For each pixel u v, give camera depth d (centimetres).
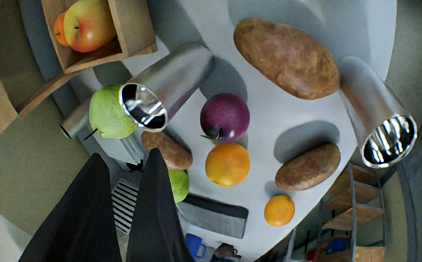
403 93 59.5
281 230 46.1
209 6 14.3
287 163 22.3
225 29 15.6
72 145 39.4
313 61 10.5
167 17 16.5
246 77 18.7
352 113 9.4
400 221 59.6
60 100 32.3
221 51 17.6
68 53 20.4
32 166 27.1
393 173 91.7
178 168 29.7
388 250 57.4
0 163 17.7
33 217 25.2
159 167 5.9
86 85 31.5
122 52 15.0
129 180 50.0
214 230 58.1
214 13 14.7
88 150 43.0
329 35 11.6
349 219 100.1
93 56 20.6
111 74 26.2
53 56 27.1
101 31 13.1
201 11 14.9
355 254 61.5
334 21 10.4
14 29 14.7
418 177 55.0
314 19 11.3
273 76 12.5
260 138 24.1
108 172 7.4
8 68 17.1
